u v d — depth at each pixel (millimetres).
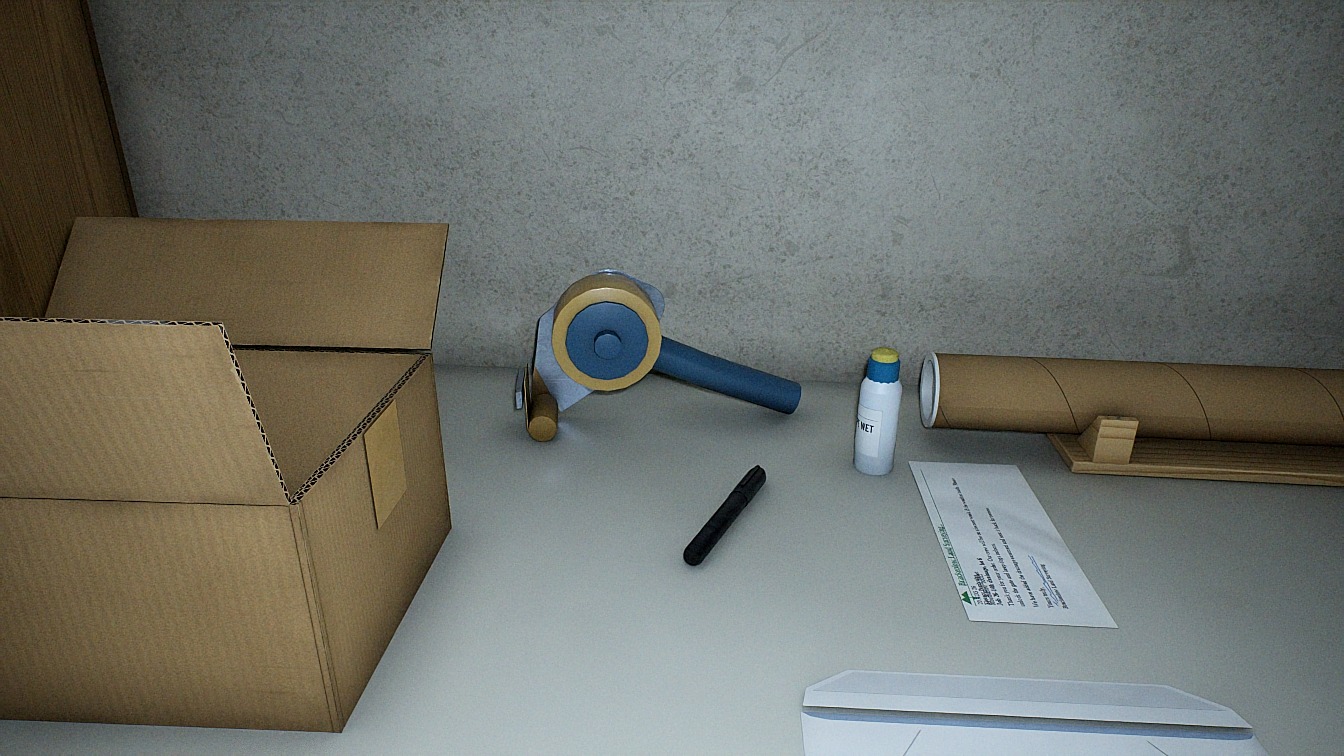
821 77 786
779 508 660
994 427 739
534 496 673
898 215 828
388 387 582
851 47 773
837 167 815
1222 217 800
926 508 660
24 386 351
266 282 596
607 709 463
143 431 363
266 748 436
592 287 720
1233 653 510
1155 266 823
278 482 378
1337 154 770
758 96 797
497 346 922
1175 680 488
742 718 458
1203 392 706
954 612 543
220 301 592
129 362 341
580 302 717
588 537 620
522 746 439
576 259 876
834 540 619
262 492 383
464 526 632
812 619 536
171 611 419
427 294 590
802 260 854
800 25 770
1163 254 818
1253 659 505
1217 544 619
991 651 509
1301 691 481
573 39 793
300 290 593
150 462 374
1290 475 698
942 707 462
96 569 411
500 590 560
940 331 869
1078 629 529
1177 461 713
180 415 357
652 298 778
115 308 592
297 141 855
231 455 370
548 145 833
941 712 458
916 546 613
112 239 611
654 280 876
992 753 432
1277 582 576
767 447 756
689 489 686
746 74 791
